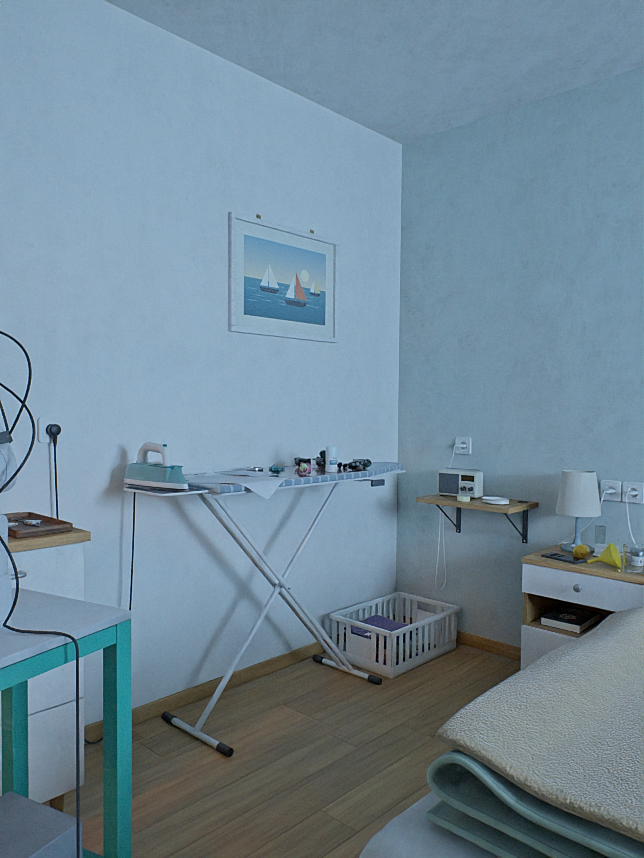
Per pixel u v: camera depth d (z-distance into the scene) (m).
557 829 0.873
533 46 2.454
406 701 2.573
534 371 2.923
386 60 2.559
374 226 3.244
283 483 2.279
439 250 3.241
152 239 2.359
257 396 2.740
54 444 2.093
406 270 3.378
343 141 3.061
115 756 1.300
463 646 3.167
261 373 2.751
